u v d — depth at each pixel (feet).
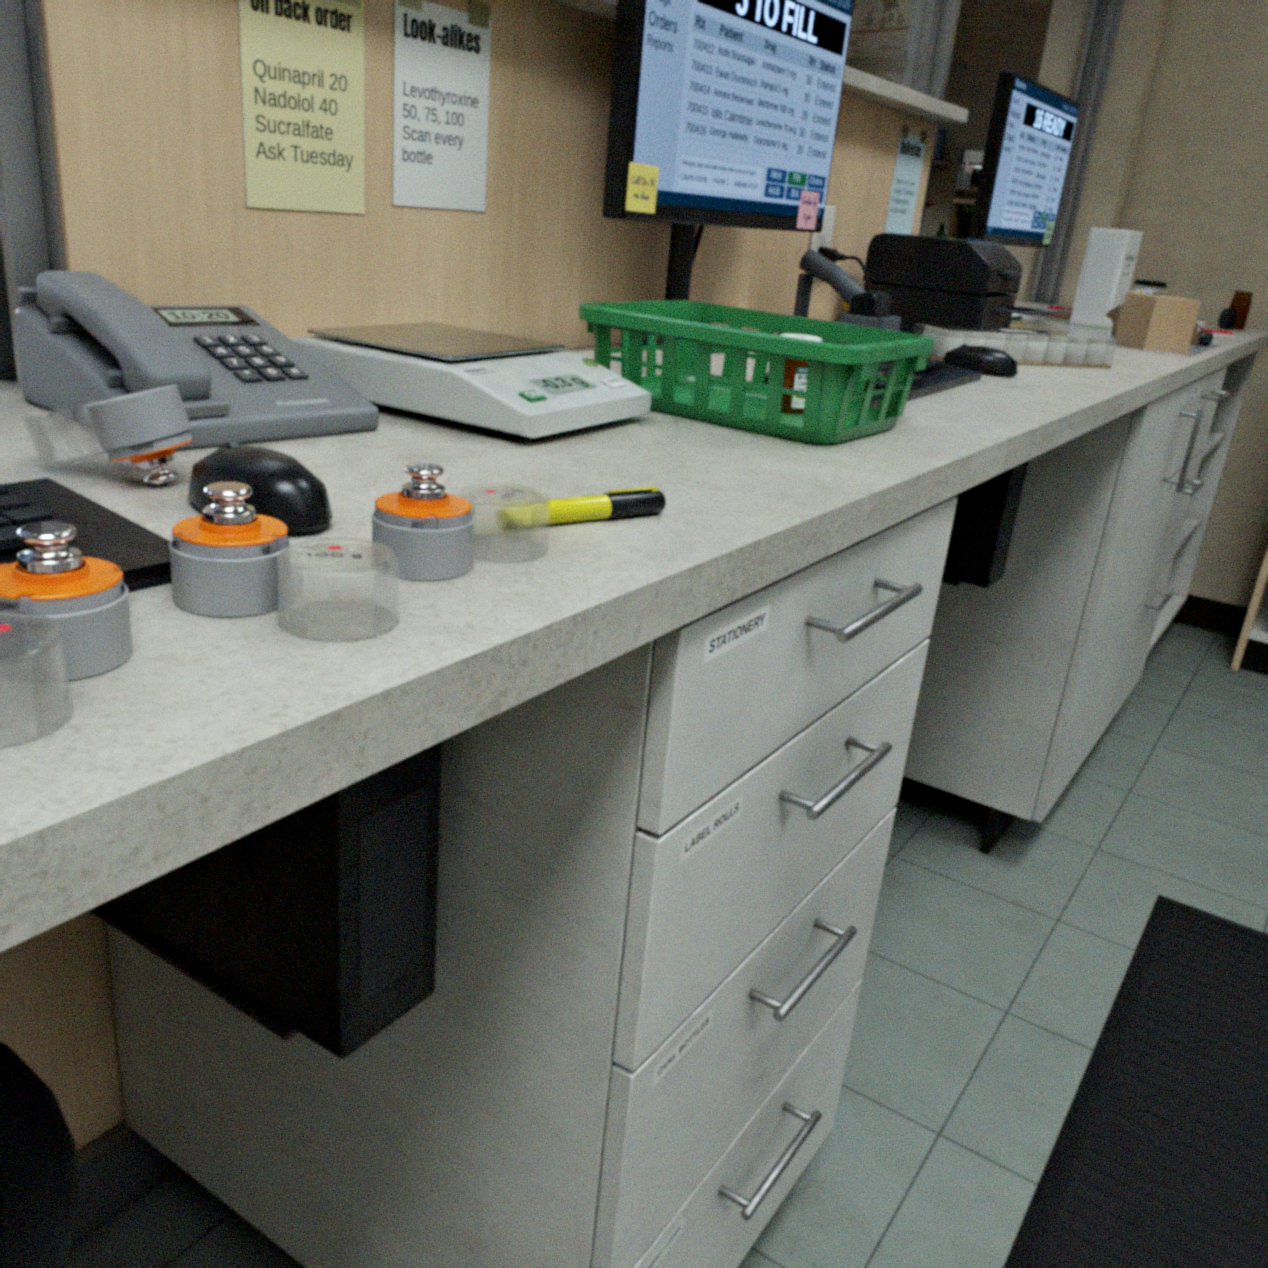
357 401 2.865
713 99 4.388
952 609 6.720
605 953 2.481
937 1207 4.460
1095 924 6.409
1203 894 6.815
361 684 1.461
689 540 2.224
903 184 7.214
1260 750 8.885
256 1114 3.528
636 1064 2.544
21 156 2.803
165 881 2.648
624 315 3.428
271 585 1.652
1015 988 5.798
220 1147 3.717
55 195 2.849
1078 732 7.037
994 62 24.301
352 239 3.650
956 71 24.767
